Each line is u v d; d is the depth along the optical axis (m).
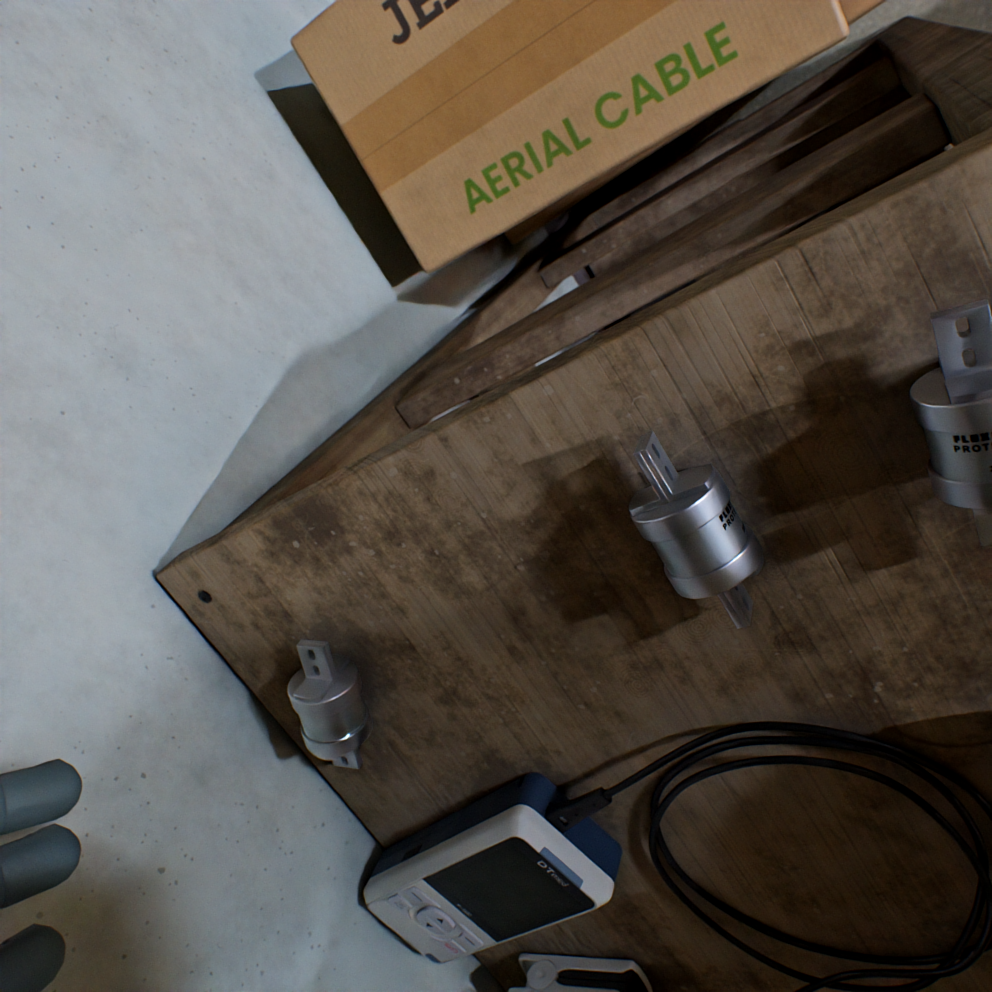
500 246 0.795
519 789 0.345
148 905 0.321
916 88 0.435
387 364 0.578
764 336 0.232
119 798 0.327
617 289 0.418
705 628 0.287
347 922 0.390
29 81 0.419
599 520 0.279
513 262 0.806
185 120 0.502
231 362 0.460
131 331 0.414
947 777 0.281
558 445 0.270
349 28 0.514
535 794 0.340
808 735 0.296
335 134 0.632
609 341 0.248
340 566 0.329
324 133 0.620
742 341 0.234
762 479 0.253
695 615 0.286
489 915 0.362
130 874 0.320
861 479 0.243
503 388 0.278
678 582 0.249
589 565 0.290
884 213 0.208
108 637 0.348
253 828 0.369
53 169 0.411
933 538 0.245
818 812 0.312
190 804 0.350
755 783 0.315
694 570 0.244
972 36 0.400
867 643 0.270
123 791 0.330
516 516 0.289
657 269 0.406
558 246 0.805
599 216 0.917
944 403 0.200
